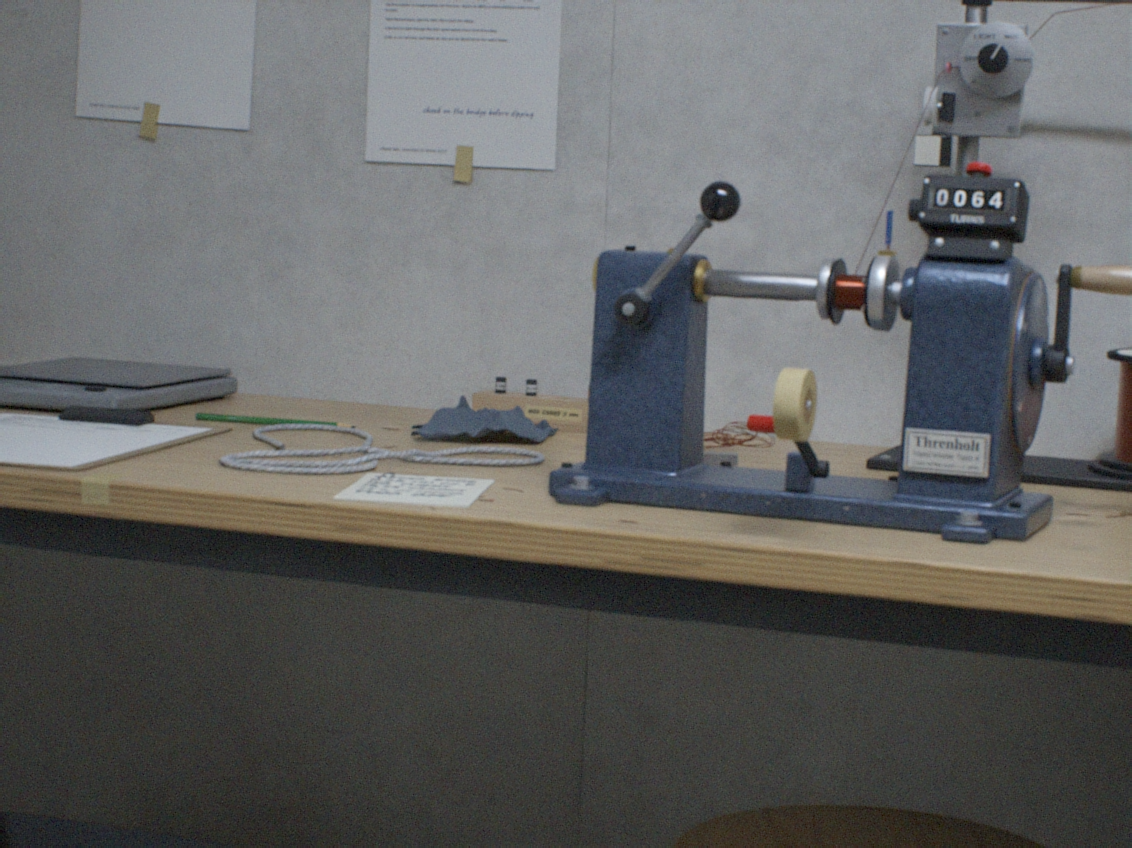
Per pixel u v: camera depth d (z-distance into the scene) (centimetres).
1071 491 213.2
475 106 251.5
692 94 243.8
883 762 243.4
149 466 204.7
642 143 246.0
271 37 259.0
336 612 262.6
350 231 257.9
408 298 256.4
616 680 252.3
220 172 262.5
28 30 269.0
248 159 261.2
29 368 250.3
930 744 241.6
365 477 202.4
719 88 242.8
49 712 276.1
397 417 247.2
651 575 185.2
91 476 197.3
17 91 270.2
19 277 272.3
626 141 246.6
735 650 247.6
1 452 207.0
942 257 187.9
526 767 256.7
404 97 254.2
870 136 238.0
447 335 255.2
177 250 265.2
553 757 255.5
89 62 266.4
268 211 261.0
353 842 264.4
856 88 238.1
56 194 269.7
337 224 258.4
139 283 267.1
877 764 243.6
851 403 241.1
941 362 187.2
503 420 229.5
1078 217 231.9
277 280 261.4
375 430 235.7
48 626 275.1
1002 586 171.8
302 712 265.1
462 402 233.8
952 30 221.3
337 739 264.0
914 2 235.4
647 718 251.5
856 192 239.0
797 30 239.5
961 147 223.5
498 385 245.1
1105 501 207.9
